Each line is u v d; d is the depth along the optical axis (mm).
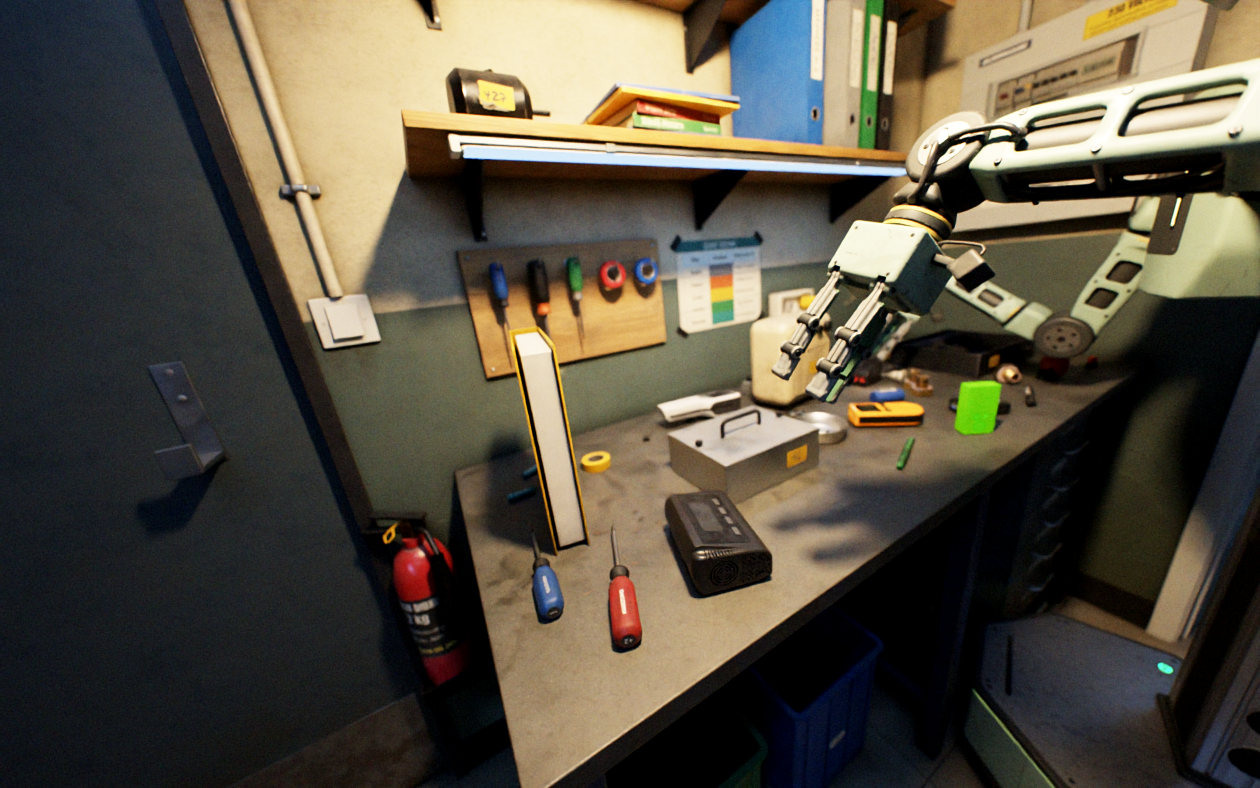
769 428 725
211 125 580
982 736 884
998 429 796
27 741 650
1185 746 727
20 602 613
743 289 1168
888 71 925
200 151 607
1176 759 727
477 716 1028
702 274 1083
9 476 581
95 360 599
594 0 805
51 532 614
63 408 593
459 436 855
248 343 680
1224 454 1018
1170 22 886
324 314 689
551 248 855
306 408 728
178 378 644
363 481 782
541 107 798
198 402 662
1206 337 1007
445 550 817
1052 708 829
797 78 831
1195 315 1014
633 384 1049
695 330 1112
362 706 909
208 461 642
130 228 588
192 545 700
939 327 1526
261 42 591
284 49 604
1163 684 851
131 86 561
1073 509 1256
